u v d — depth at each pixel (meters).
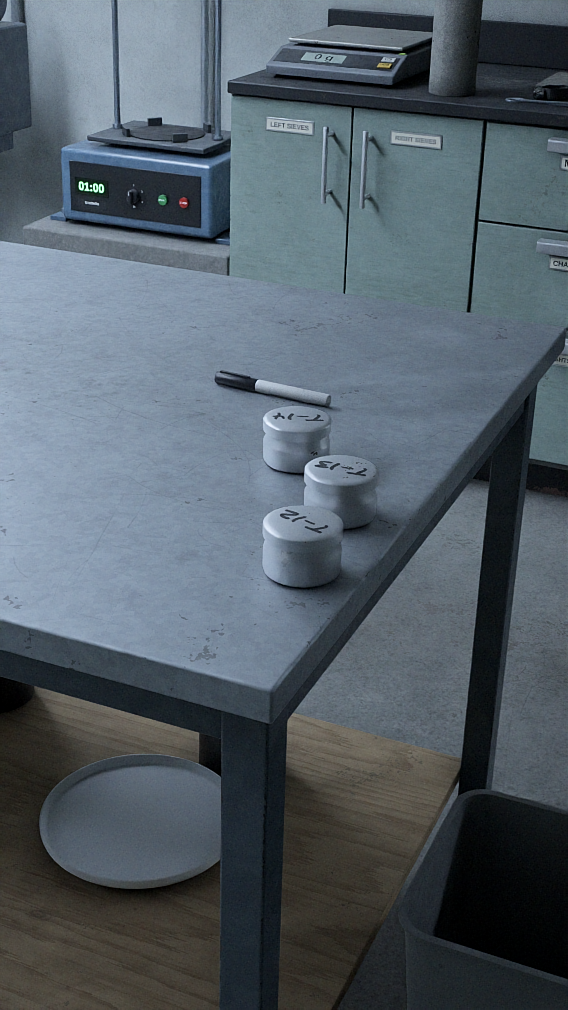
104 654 1.021
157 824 1.797
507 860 1.666
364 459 1.224
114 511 1.219
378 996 1.856
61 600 1.076
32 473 1.286
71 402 1.447
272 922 1.144
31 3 3.919
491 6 3.415
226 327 1.680
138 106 3.911
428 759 1.971
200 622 1.051
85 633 1.033
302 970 1.598
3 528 1.184
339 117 3.052
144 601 1.078
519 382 1.535
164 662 1.001
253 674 0.988
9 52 3.730
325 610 1.072
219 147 3.549
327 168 3.110
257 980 1.150
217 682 0.987
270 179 3.177
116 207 3.570
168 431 1.384
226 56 3.746
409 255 3.113
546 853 1.641
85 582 1.102
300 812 1.857
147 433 1.378
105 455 1.327
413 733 2.404
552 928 1.673
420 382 1.527
